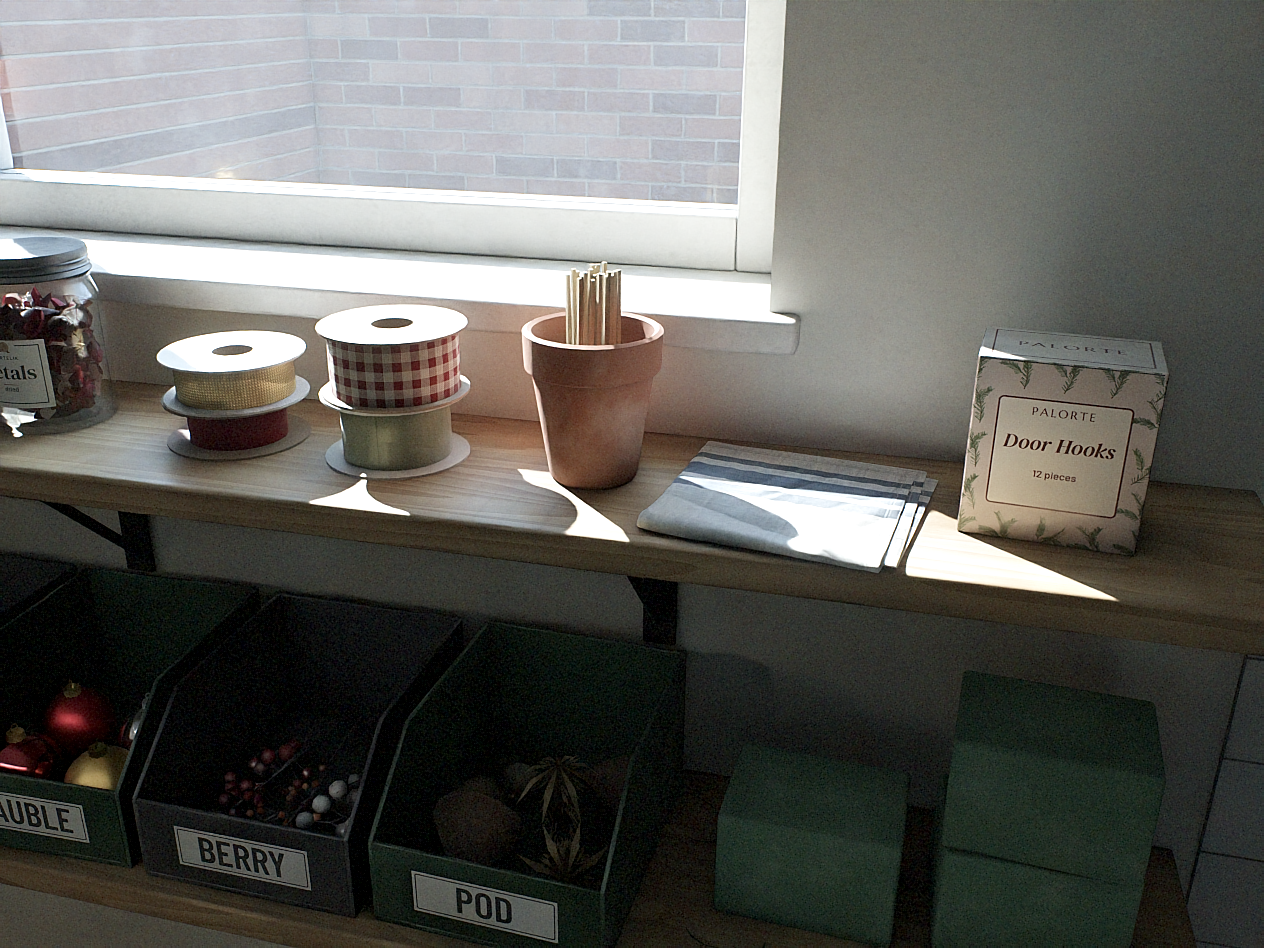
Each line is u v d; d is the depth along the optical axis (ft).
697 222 2.707
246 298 2.616
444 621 2.806
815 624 2.627
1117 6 2.031
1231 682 2.429
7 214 3.183
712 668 2.739
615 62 12.685
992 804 2.159
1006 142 2.157
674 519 2.050
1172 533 2.076
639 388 2.170
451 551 2.136
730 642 2.701
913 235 2.261
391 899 2.344
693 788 2.779
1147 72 2.057
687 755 2.849
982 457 2.013
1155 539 2.052
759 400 2.465
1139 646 2.452
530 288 2.566
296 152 13.501
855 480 2.254
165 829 2.427
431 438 2.322
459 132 13.421
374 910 2.370
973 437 2.006
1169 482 2.293
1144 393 1.885
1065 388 1.924
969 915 2.251
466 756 2.739
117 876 2.491
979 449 2.010
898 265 2.289
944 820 2.210
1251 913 2.587
